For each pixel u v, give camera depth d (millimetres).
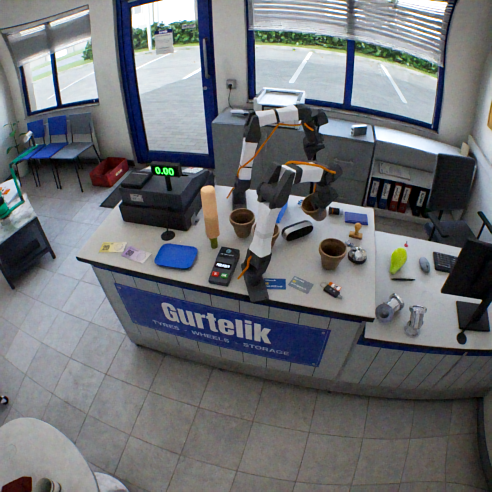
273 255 1393
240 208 1467
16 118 3692
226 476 1476
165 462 1526
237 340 1609
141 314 1707
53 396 1758
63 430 1580
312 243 1440
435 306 1363
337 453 1546
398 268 1500
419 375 1456
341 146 2570
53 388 1804
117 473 1424
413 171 2827
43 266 2648
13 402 1640
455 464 1296
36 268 2630
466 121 2338
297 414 1753
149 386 1890
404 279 1482
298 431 1674
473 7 1618
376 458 1478
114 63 2908
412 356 1350
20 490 721
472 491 1182
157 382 1913
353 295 1228
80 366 1960
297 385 1891
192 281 1300
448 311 1334
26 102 3517
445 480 1241
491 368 1287
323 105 2844
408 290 1443
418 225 2937
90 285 2488
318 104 2851
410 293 1429
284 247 1426
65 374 1900
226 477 1472
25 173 4003
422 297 1407
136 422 1705
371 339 1279
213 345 1722
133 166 3842
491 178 1953
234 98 2969
